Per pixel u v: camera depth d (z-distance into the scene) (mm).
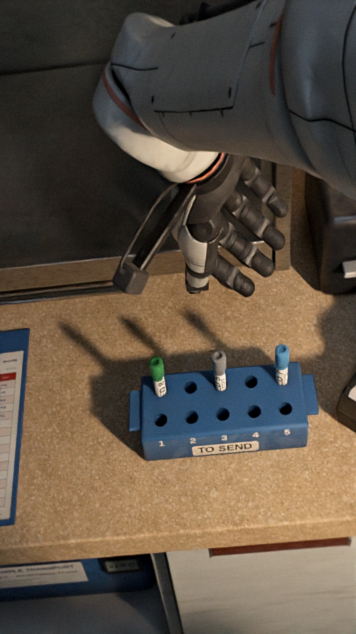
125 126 517
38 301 976
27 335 975
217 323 959
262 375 854
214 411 833
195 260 711
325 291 950
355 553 915
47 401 916
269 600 1007
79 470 856
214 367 821
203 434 819
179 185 612
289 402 830
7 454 873
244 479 828
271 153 326
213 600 1001
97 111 531
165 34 475
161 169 536
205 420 827
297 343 928
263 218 827
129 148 523
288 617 1051
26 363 949
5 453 874
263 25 319
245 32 336
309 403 830
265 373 855
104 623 1191
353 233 880
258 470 833
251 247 838
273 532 805
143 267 579
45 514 828
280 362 815
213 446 833
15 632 1197
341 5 247
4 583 1173
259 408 832
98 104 530
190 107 394
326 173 280
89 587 1195
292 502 807
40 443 882
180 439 822
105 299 1003
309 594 997
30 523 824
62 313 996
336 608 1034
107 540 806
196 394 849
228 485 826
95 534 809
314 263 1002
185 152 535
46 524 821
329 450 838
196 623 1056
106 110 523
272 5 317
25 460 871
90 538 807
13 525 825
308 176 990
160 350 944
